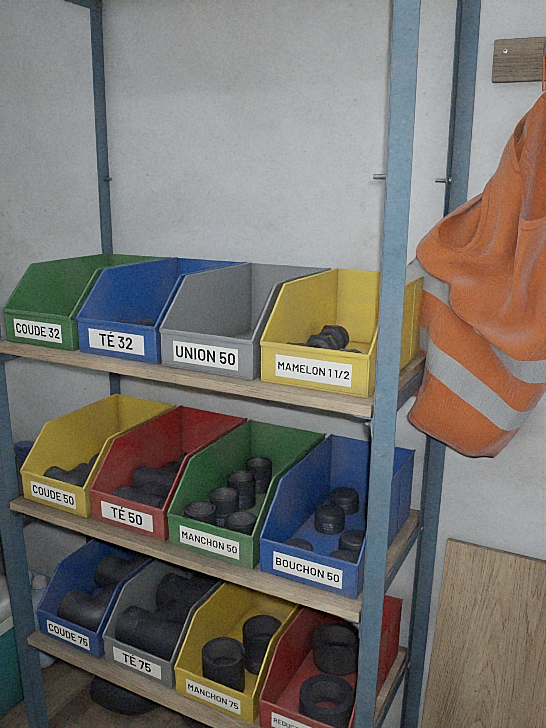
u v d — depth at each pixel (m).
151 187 1.506
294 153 1.324
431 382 1.176
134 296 1.355
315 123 1.288
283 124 1.319
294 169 1.332
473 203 1.123
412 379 1.139
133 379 1.673
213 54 1.353
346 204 1.299
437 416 1.180
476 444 1.186
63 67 1.541
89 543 1.629
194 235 1.483
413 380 1.140
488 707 1.339
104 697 1.683
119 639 1.435
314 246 1.353
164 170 1.478
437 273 1.134
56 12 1.512
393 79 0.818
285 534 1.235
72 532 1.934
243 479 1.409
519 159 1.082
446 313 1.171
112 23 1.448
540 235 1.026
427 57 1.161
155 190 1.503
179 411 1.566
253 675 1.386
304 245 1.363
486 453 1.221
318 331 1.248
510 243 1.077
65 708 1.902
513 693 1.313
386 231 0.870
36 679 1.548
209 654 1.356
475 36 1.111
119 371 1.156
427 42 1.154
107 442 1.362
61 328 1.237
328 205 1.317
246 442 1.472
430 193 1.218
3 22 1.594
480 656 1.339
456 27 1.093
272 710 1.229
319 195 1.321
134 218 1.549
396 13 0.796
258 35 1.297
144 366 1.141
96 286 1.248
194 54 1.373
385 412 0.934
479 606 1.332
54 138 1.605
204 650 1.330
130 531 1.286
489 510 1.313
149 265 1.387
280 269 1.354
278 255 1.396
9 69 1.621
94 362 1.179
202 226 1.467
